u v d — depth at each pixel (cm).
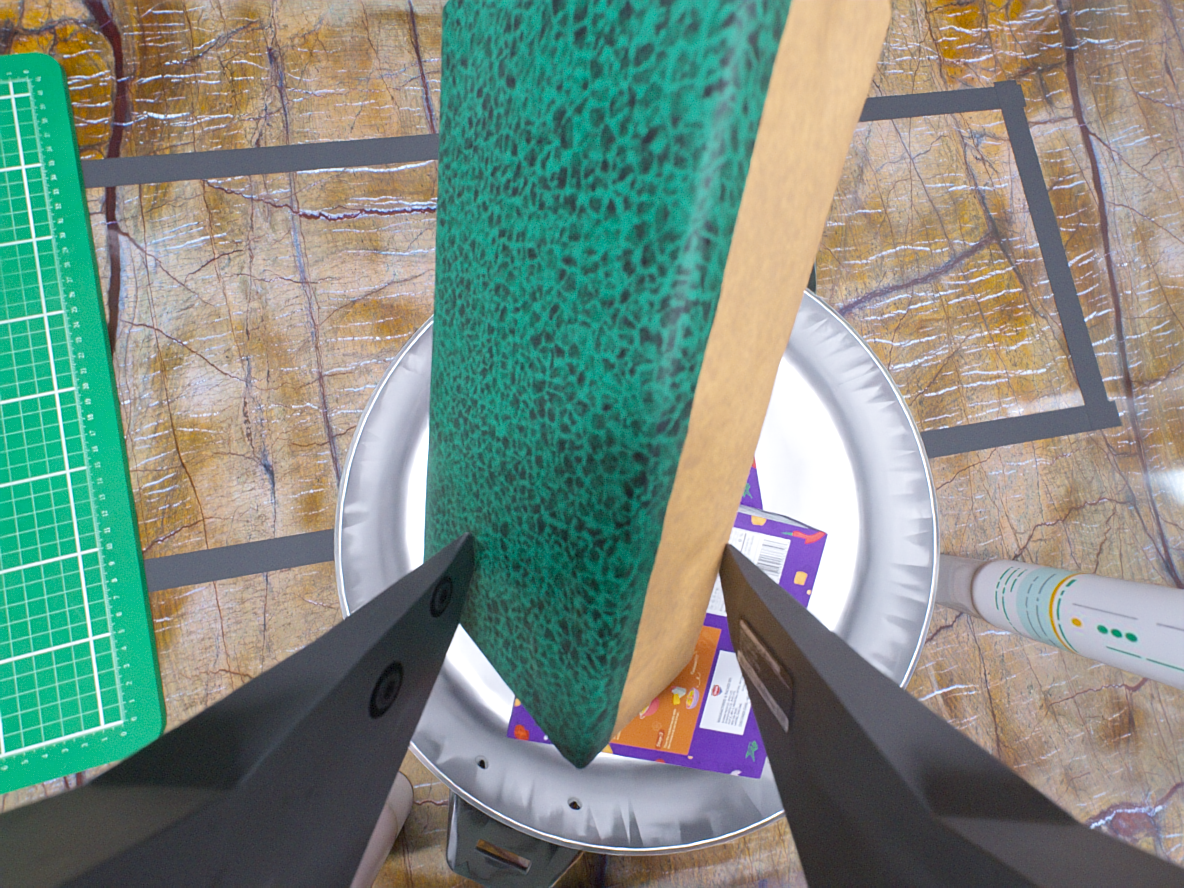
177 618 23.2
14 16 26.0
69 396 23.6
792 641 6.6
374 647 6.1
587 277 6.2
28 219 24.5
